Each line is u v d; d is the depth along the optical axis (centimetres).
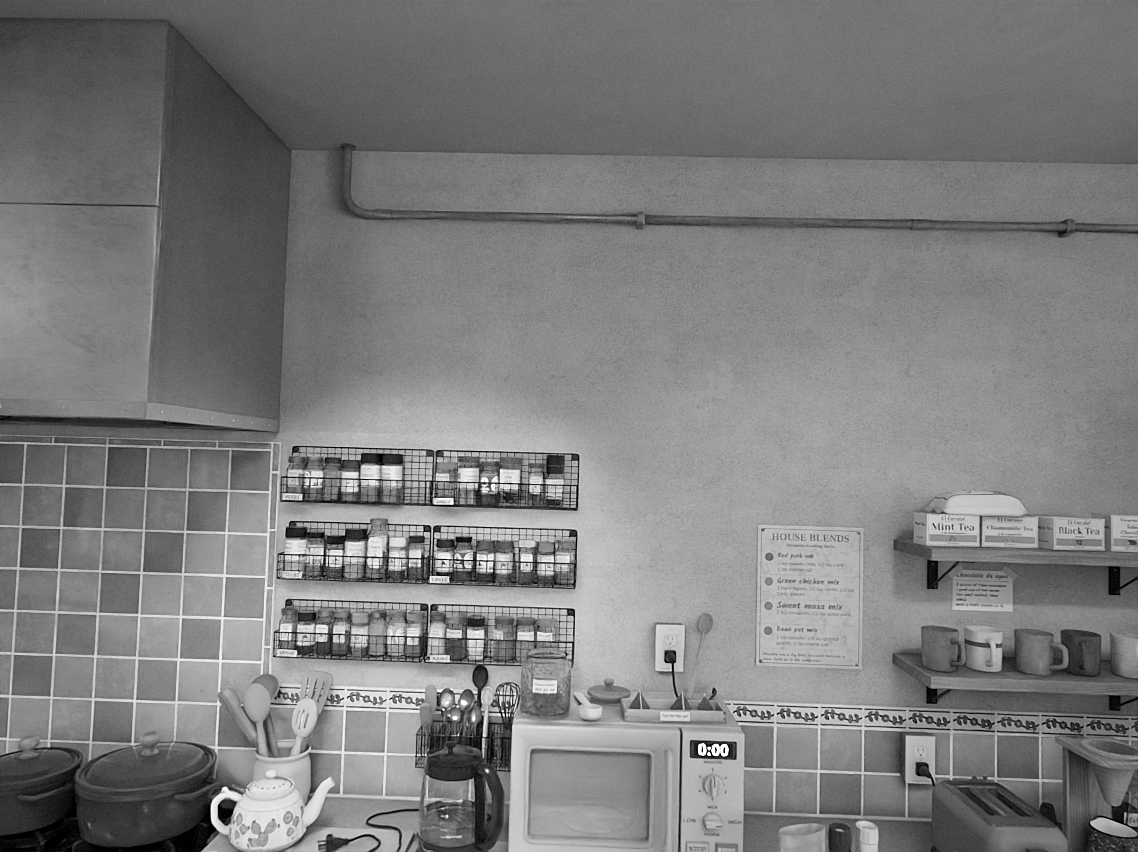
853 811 195.5
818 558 199.3
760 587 199.4
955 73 158.9
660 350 203.4
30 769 175.5
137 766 173.3
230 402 176.8
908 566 199.0
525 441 203.2
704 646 199.5
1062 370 200.2
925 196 203.3
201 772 176.1
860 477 200.4
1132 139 187.4
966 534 183.8
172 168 149.9
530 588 201.4
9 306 145.0
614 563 201.1
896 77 161.2
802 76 161.8
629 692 186.0
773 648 198.6
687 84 166.6
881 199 203.6
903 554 199.2
